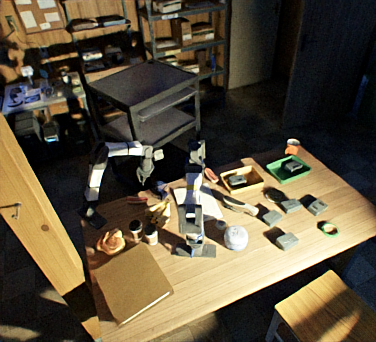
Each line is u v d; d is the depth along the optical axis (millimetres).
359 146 3173
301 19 2689
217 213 1587
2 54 2405
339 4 2694
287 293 1993
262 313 1902
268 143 3299
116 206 1678
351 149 3140
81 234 2459
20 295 2074
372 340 1350
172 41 3349
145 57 3539
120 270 1329
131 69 2409
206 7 3126
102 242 1439
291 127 3501
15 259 2304
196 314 1201
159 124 2468
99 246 1436
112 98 2026
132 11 3235
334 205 1604
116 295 1245
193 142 1275
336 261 2155
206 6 3161
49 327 1898
